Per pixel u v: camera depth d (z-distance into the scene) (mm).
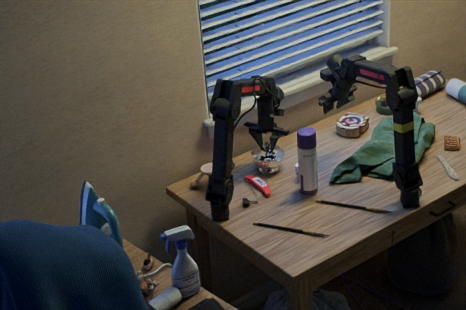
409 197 2648
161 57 2740
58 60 2511
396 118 2572
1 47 2385
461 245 3736
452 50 3690
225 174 2629
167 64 2765
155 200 2939
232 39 2940
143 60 2700
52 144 2601
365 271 3620
